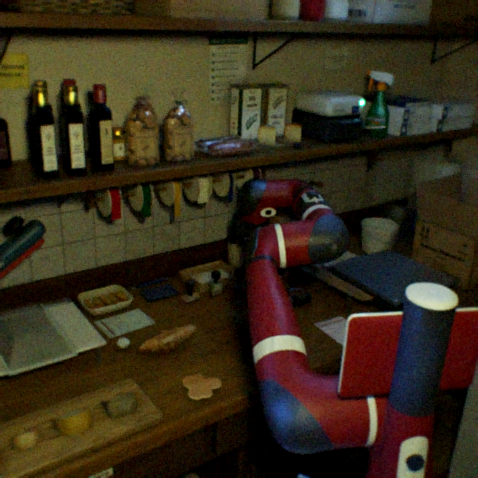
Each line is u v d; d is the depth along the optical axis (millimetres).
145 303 1780
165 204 1705
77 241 1725
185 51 1735
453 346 988
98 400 1309
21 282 1665
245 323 1588
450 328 914
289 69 1986
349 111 1909
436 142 2452
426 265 2060
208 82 1817
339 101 1870
